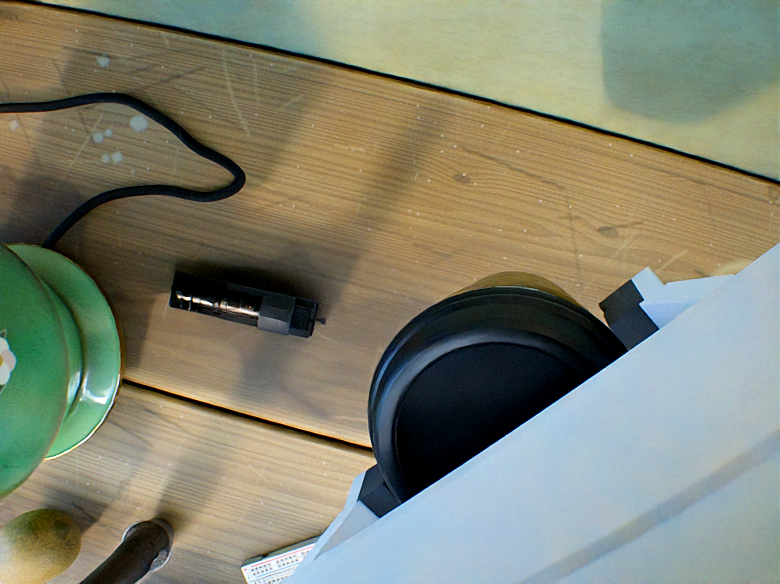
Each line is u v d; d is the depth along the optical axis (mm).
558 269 331
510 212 331
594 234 330
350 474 337
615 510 73
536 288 160
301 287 335
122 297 339
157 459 341
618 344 136
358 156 333
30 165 339
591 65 255
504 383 133
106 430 341
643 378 90
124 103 332
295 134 334
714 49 210
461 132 331
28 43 338
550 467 91
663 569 64
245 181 335
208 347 338
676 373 85
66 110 338
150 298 338
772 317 78
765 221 326
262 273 336
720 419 72
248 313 317
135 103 331
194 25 328
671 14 196
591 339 131
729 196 327
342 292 335
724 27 193
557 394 131
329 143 333
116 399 335
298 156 334
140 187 332
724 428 70
